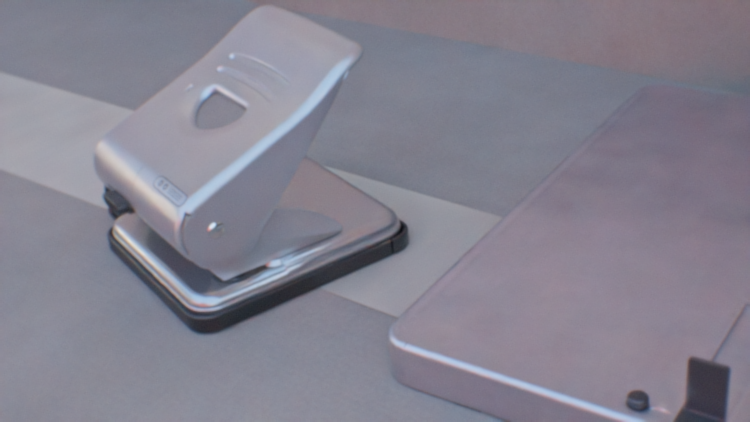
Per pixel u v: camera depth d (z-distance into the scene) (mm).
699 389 383
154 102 541
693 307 444
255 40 539
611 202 524
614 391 402
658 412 391
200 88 534
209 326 490
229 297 493
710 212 509
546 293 461
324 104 490
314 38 515
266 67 522
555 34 738
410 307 461
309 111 486
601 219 511
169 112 529
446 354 430
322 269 515
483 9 766
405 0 806
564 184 544
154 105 539
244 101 509
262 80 515
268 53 526
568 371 414
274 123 485
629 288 459
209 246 481
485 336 438
